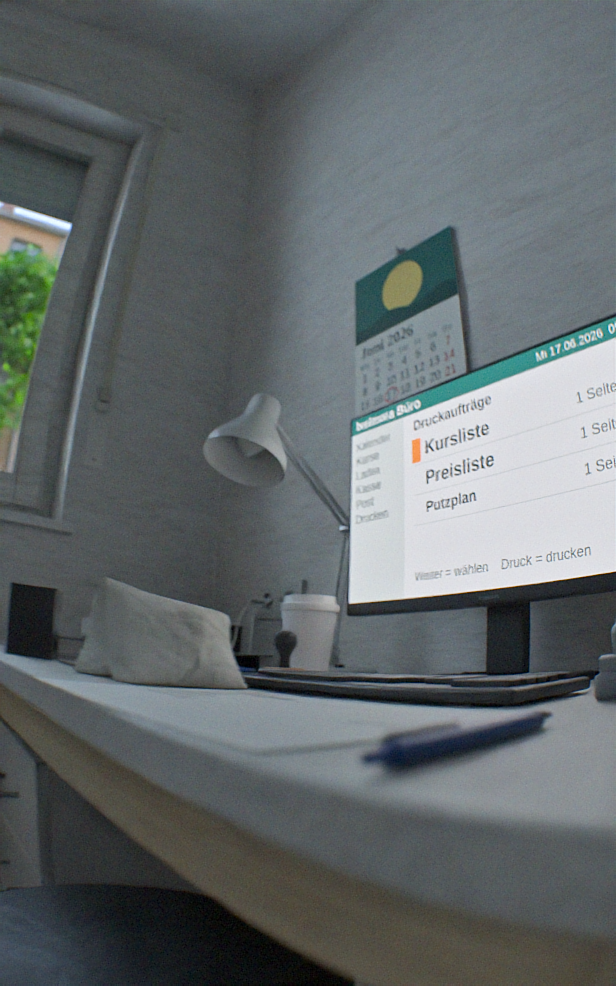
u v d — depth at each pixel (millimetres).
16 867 755
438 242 1161
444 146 1206
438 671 968
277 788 172
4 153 1687
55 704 384
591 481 620
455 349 1074
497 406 755
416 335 1168
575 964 105
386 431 924
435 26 1309
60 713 371
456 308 1089
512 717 228
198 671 543
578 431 646
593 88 861
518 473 709
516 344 969
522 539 685
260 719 304
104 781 385
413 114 1323
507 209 1027
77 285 1676
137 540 1531
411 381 1156
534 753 186
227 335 1842
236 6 1712
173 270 1766
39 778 674
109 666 566
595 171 858
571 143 906
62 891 425
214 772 202
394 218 1311
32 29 1556
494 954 127
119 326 1584
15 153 1711
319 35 1854
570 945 110
